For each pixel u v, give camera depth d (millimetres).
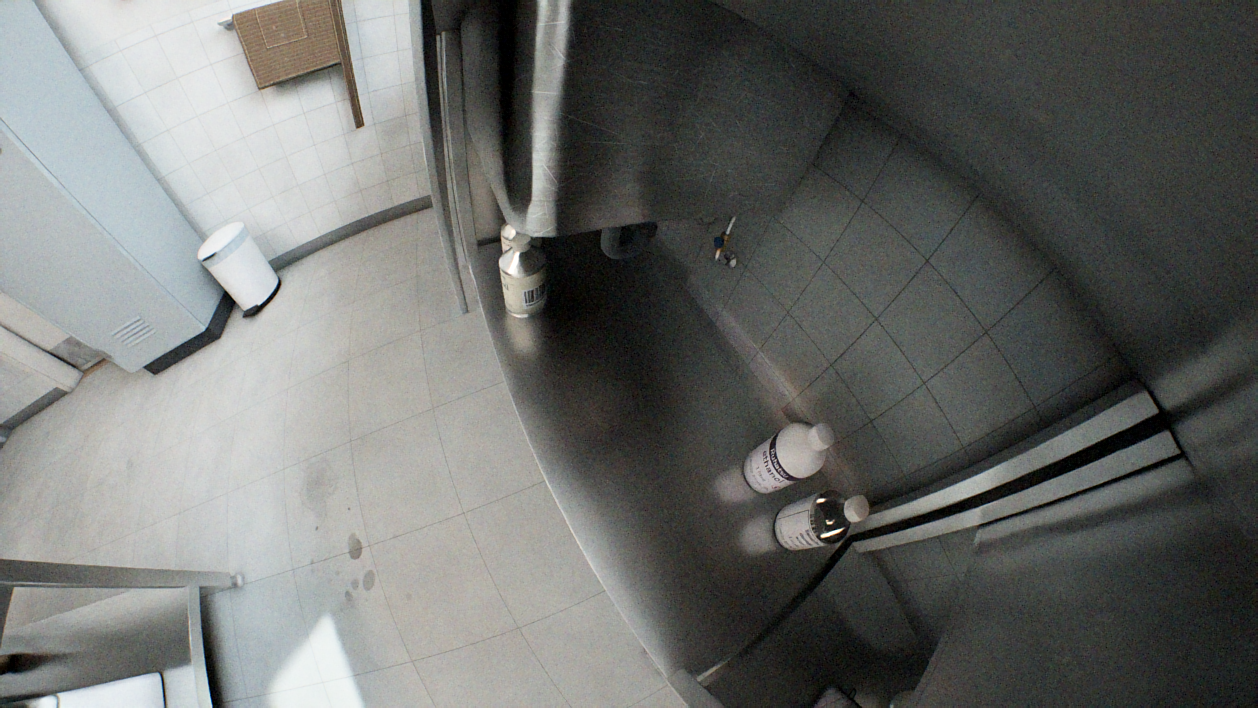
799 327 613
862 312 467
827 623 409
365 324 803
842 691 304
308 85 424
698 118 208
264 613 244
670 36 132
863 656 356
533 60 122
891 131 280
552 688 404
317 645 272
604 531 481
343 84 517
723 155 257
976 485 263
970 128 83
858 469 554
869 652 360
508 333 667
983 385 280
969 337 290
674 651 369
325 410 610
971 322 282
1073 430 127
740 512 539
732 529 517
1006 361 238
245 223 562
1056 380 167
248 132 362
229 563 253
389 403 691
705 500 544
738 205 337
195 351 466
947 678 109
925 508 353
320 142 619
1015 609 105
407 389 729
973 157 123
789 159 297
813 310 567
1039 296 174
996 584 151
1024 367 212
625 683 439
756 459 549
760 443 634
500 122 171
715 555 484
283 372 611
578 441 565
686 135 220
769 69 177
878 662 342
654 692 431
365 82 571
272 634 226
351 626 340
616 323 742
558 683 414
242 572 264
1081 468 114
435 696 317
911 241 336
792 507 498
